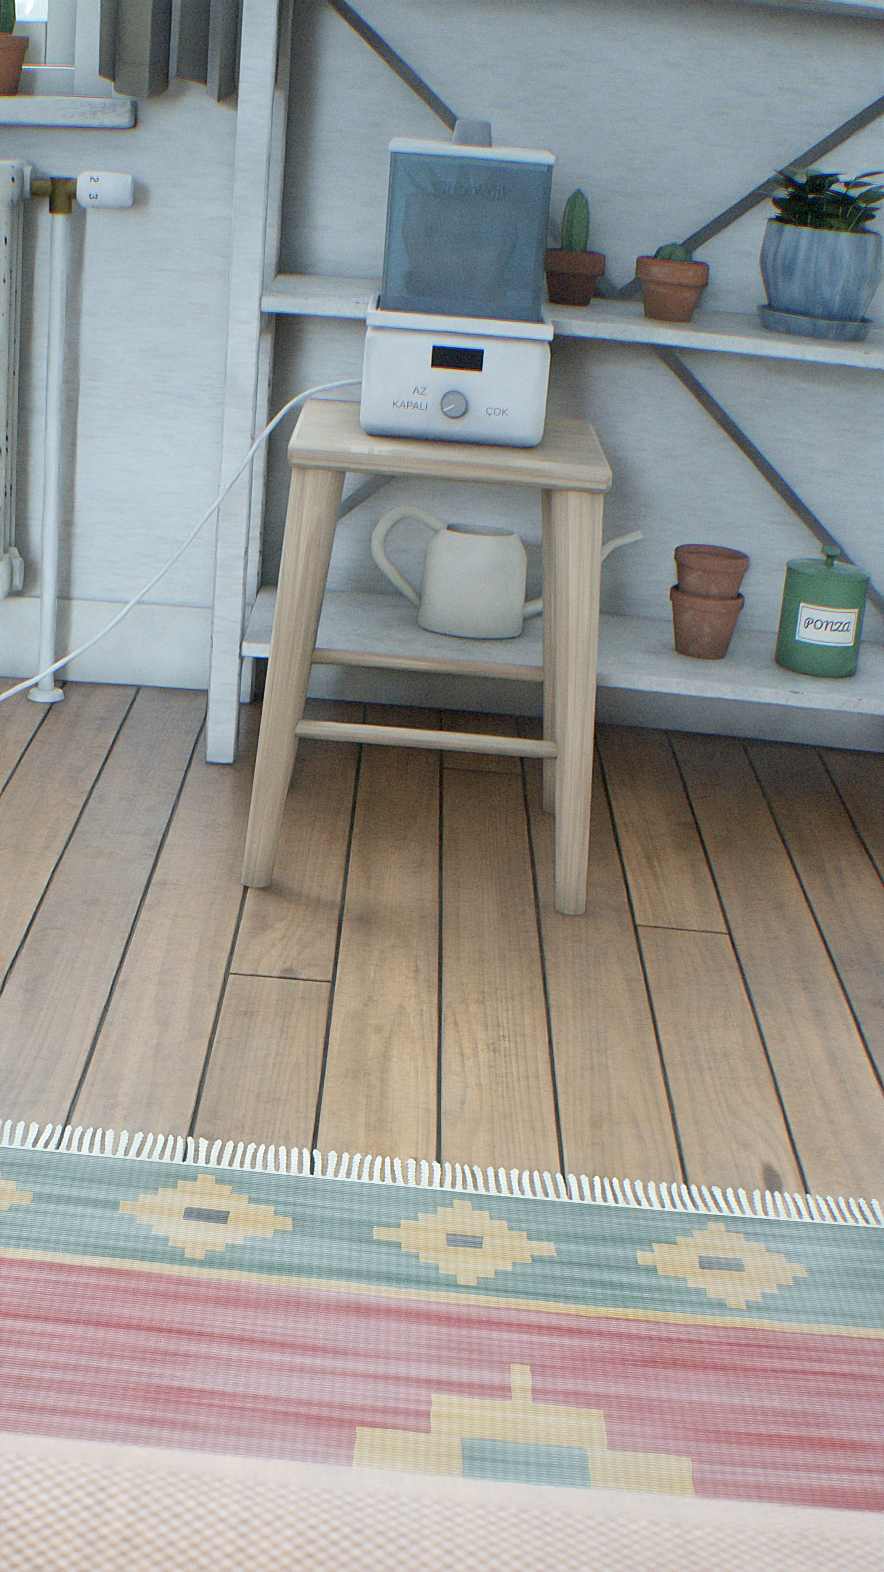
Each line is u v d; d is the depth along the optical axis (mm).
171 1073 1909
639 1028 2042
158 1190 1719
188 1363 1510
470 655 2592
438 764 2708
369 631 2664
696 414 2710
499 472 2099
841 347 2376
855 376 2664
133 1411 1457
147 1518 322
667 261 2426
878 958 2233
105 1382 1485
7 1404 1457
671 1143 1840
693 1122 1877
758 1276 1647
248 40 2263
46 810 2487
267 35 2259
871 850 2530
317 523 2144
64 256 2604
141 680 2942
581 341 2682
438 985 2112
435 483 2787
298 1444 1433
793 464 2726
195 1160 1773
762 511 2759
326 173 2614
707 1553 321
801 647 2611
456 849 2440
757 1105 1913
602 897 2335
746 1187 1779
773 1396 1505
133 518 2846
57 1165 1747
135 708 2853
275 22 2254
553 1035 2018
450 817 2534
